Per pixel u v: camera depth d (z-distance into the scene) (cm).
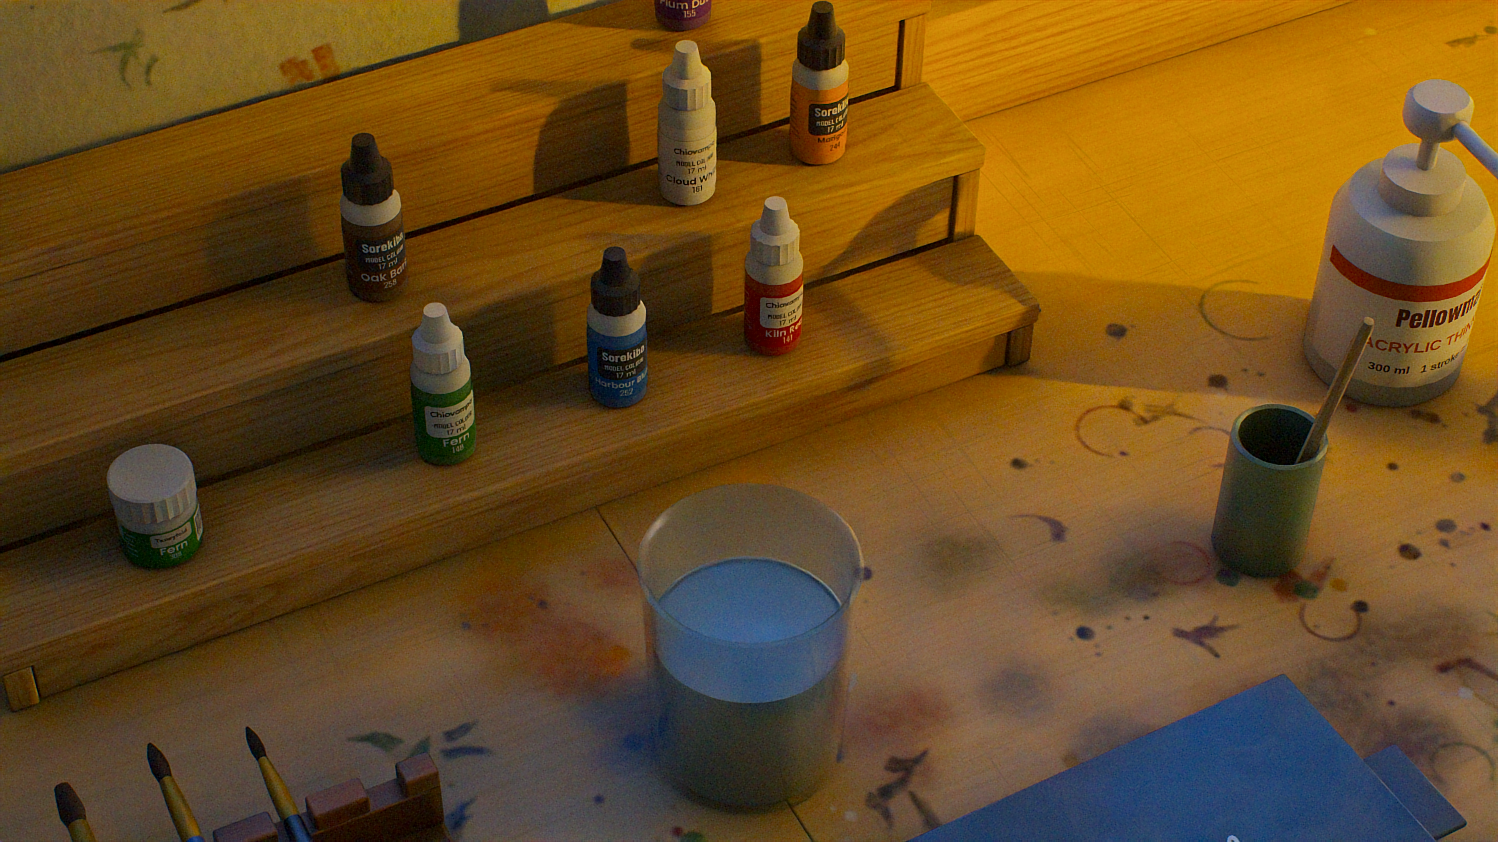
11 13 111.7
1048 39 137.8
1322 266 122.8
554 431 117.5
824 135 121.4
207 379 112.2
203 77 118.1
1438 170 118.7
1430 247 118.2
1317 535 118.5
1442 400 124.7
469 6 122.3
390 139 115.7
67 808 102.0
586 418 118.1
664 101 117.7
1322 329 123.8
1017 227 133.1
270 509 113.9
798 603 106.2
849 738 110.0
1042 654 113.4
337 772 108.4
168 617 110.9
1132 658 113.3
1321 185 135.7
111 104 116.8
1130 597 115.7
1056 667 112.9
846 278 124.9
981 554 117.4
